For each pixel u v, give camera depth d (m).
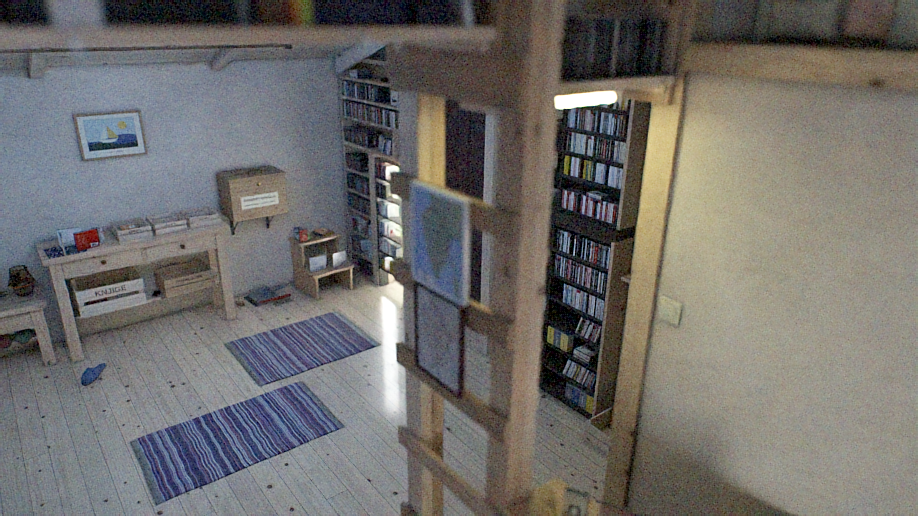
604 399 3.691
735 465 2.054
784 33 1.918
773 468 1.945
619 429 2.416
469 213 1.639
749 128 1.767
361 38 1.207
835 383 1.733
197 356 4.366
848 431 1.734
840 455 1.767
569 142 3.416
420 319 1.947
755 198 1.799
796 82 1.639
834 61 1.526
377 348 4.507
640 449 2.378
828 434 1.781
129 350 4.429
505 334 1.638
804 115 1.642
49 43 0.906
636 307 2.214
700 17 1.831
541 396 3.967
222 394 3.937
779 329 1.829
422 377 2.050
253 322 4.857
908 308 1.548
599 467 3.348
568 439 3.567
